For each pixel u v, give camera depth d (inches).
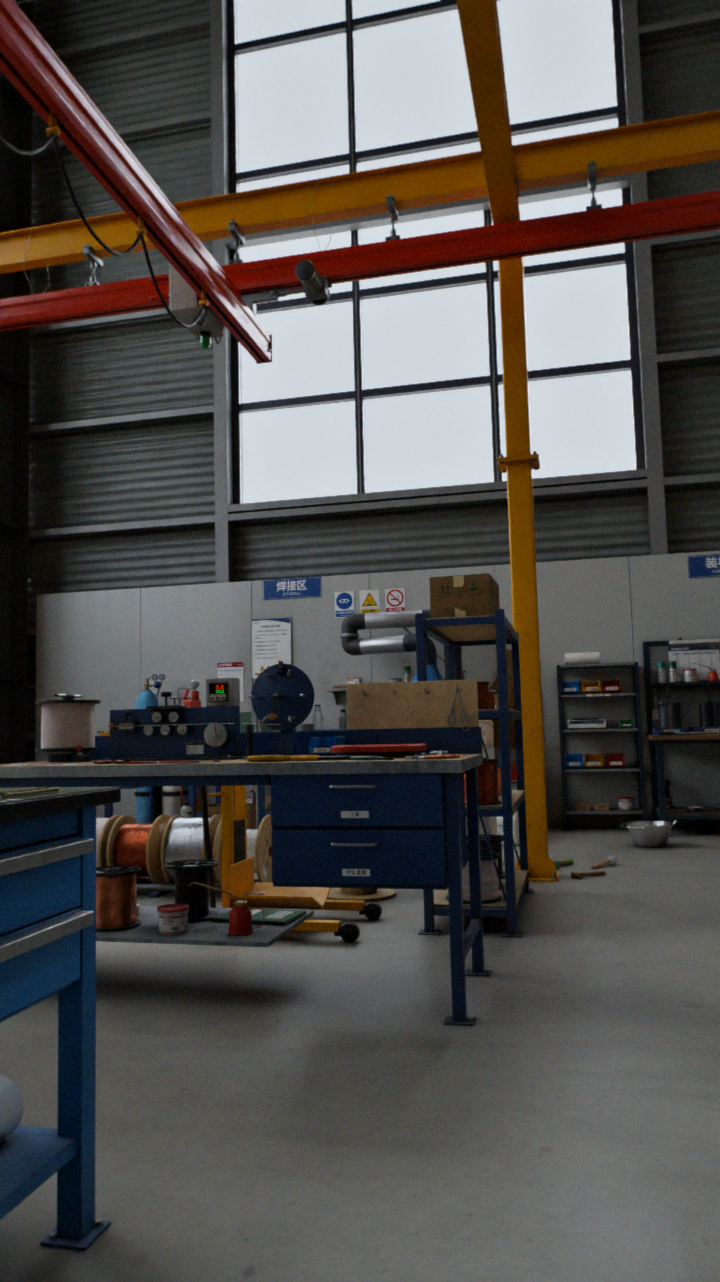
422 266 213.24
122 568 380.06
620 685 307.65
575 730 309.05
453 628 176.25
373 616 329.05
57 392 394.51
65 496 389.61
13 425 388.61
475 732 135.45
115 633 369.24
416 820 112.12
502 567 334.15
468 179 212.94
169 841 199.18
